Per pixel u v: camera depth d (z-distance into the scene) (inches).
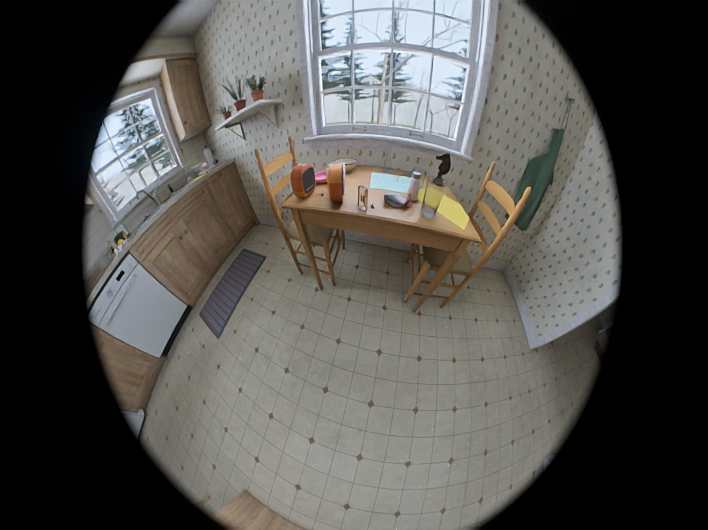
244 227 59.04
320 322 36.21
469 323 31.92
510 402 12.92
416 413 19.82
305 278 45.96
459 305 36.44
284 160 29.30
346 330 34.79
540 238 23.25
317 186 25.99
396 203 20.20
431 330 32.86
